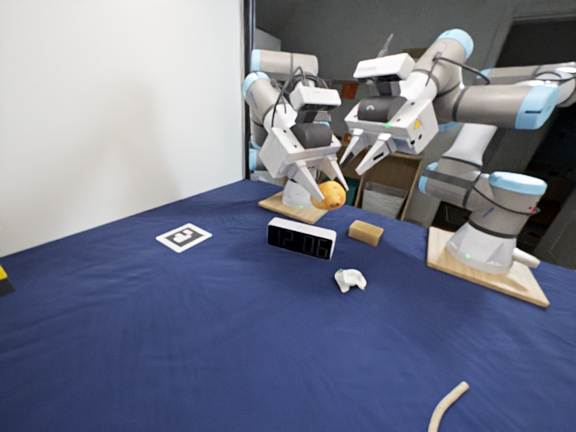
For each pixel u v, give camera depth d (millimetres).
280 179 2982
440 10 2010
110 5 474
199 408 251
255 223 643
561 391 296
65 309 350
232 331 338
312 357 312
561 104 436
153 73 579
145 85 572
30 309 346
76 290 385
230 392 267
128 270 437
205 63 692
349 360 312
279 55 564
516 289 452
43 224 483
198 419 243
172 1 569
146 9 529
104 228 562
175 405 252
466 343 349
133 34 521
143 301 374
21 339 304
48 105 440
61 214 504
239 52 788
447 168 544
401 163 2579
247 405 257
